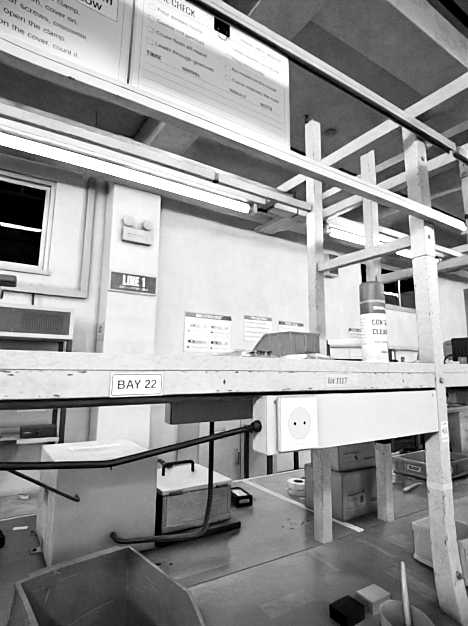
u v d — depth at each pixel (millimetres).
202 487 1191
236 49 673
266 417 613
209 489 1010
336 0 1962
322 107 3229
